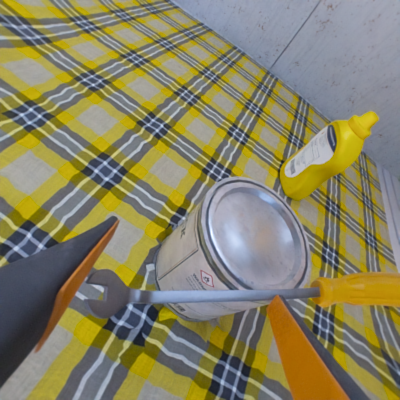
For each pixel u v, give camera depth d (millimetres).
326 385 79
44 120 317
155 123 408
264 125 563
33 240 242
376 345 375
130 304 253
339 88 757
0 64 332
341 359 332
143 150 367
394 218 645
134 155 355
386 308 432
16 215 246
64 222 266
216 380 249
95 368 211
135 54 486
